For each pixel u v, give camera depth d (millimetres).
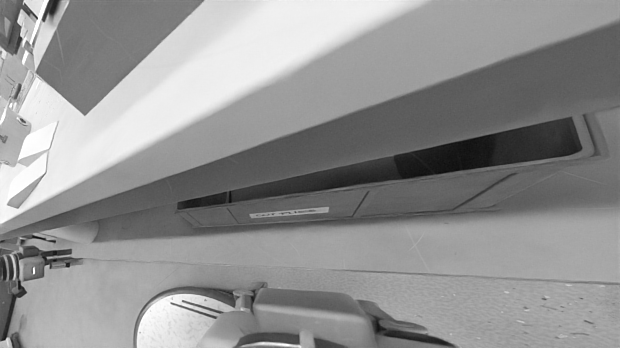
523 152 259
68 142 190
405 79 55
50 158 224
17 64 2541
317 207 404
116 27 107
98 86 144
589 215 268
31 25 291
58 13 109
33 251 387
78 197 181
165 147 97
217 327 102
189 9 95
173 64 97
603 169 269
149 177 128
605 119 276
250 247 562
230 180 139
